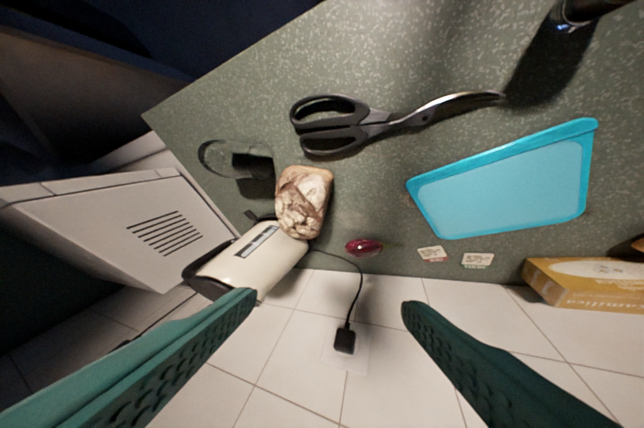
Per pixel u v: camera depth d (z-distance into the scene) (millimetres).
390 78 186
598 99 157
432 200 259
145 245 364
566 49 144
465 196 242
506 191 223
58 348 422
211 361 313
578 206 213
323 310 366
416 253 349
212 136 300
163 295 542
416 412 205
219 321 55
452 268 349
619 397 185
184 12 818
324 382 250
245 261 259
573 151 181
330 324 325
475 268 332
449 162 224
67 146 593
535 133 181
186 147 333
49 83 485
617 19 129
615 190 196
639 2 123
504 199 230
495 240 280
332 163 270
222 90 244
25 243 488
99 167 556
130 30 933
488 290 331
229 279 231
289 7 712
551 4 133
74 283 558
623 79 146
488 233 271
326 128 238
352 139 238
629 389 188
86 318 513
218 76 233
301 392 245
